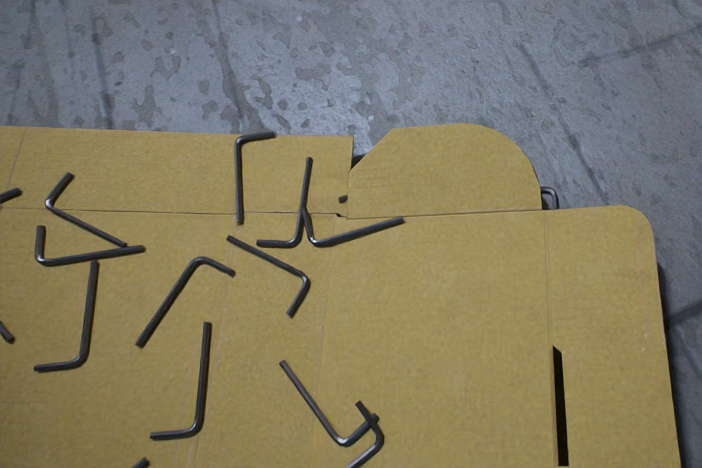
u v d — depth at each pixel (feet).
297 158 1.626
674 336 1.423
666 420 1.219
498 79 1.754
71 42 1.945
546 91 1.723
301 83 1.810
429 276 1.452
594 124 1.666
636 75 1.717
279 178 1.608
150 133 1.661
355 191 1.563
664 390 1.239
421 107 1.739
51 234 1.561
